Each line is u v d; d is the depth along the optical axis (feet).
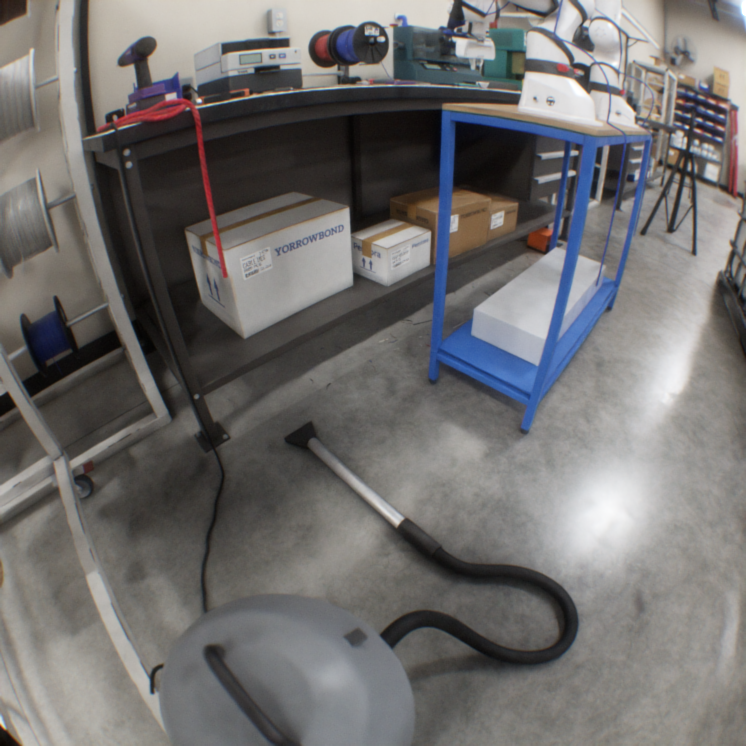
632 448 3.645
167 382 4.500
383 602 2.624
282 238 3.833
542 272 4.833
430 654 2.297
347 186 6.307
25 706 1.245
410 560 2.895
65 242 3.816
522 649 2.268
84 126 3.300
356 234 4.884
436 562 2.875
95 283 4.367
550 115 2.502
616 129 2.448
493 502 3.287
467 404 4.222
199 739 0.838
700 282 6.781
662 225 9.588
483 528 3.094
